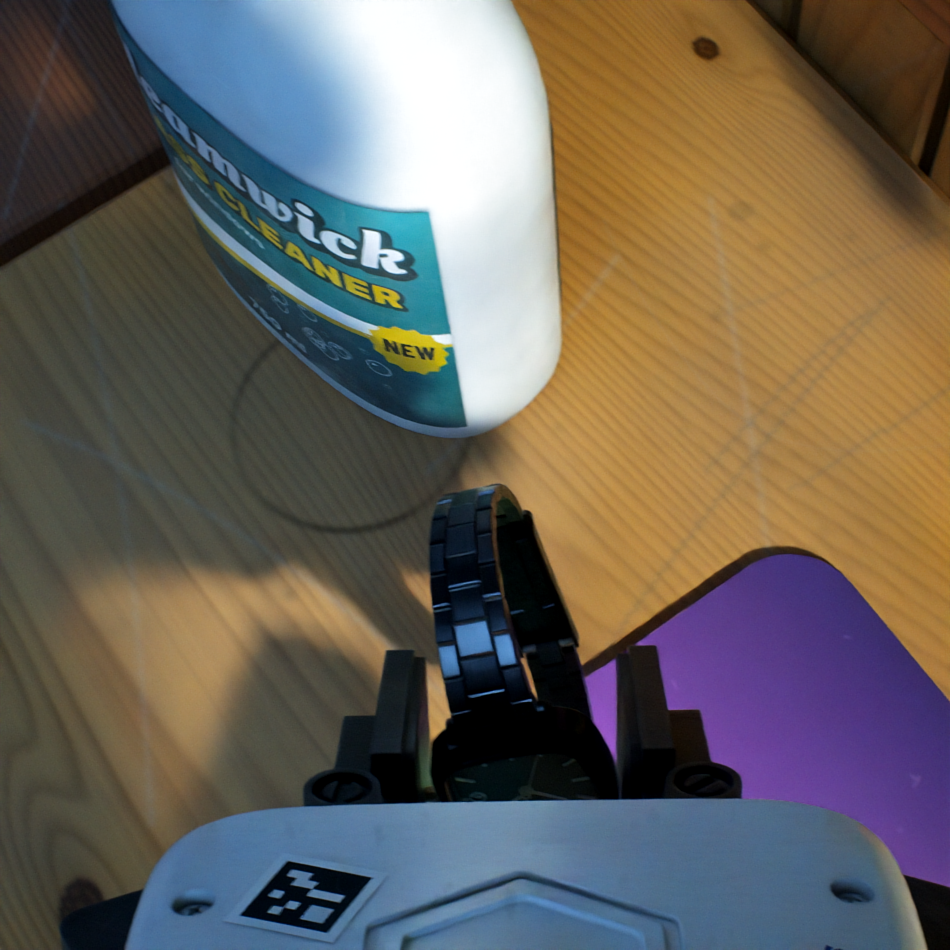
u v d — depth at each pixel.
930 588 0.376
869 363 0.399
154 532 0.392
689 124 0.429
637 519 0.386
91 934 0.236
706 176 0.422
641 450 0.393
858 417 0.393
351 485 0.394
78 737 0.373
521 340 0.364
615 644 0.375
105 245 0.424
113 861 0.361
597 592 0.380
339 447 0.398
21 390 0.409
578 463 0.393
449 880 0.208
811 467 0.389
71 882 0.360
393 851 0.215
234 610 0.383
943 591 0.375
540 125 0.311
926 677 0.365
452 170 0.299
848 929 0.199
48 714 0.375
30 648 0.382
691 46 0.438
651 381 0.400
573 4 0.446
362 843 0.217
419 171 0.297
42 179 0.482
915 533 0.381
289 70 0.288
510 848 0.215
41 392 0.408
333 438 0.399
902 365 0.398
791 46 0.437
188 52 0.305
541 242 0.340
